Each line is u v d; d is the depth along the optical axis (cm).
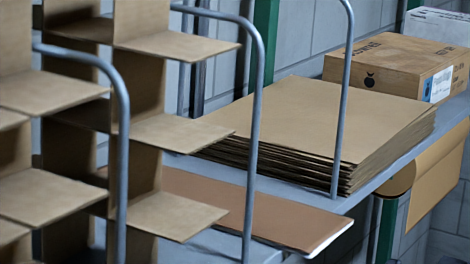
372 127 154.7
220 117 154.2
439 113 182.9
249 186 112.7
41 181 86.1
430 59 186.3
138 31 100.2
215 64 171.0
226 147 147.2
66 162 109.8
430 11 229.7
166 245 119.6
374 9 234.6
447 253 324.2
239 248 120.3
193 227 102.2
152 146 97.5
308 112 160.0
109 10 139.9
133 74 101.1
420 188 202.6
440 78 184.7
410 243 308.8
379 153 147.5
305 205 133.0
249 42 180.6
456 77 193.6
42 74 84.7
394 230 265.5
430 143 169.6
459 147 224.5
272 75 176.2
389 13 244.7
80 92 80.3
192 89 165.8
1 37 82.0
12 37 83.3
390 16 245.8
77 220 114.2
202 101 164.7
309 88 174.3
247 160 145.9
